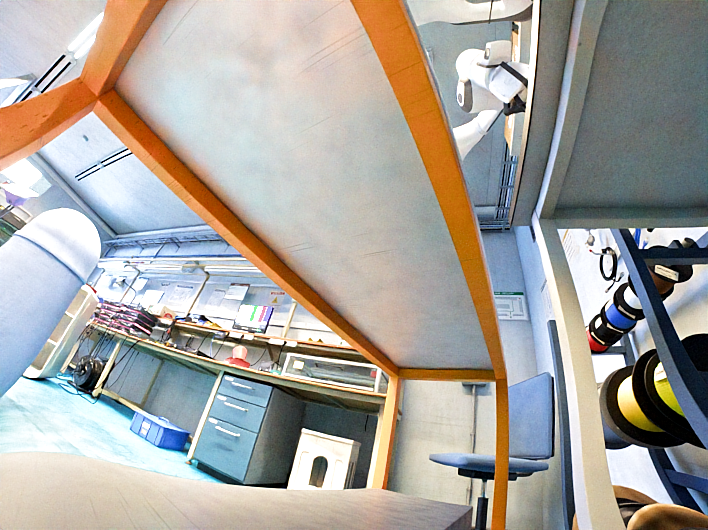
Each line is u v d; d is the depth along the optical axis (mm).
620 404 507
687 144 313
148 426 1587
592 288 1106
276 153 354
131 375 2852
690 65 252
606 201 436
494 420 1710
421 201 367
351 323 752
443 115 249
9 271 892
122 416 1902
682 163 334
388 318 677
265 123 320
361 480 1699
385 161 330
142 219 4864
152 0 190
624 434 491
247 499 286
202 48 253
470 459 957
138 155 355
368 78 256
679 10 225
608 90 300
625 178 389
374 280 551
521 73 533
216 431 1483
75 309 2039
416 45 196
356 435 1912
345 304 665
